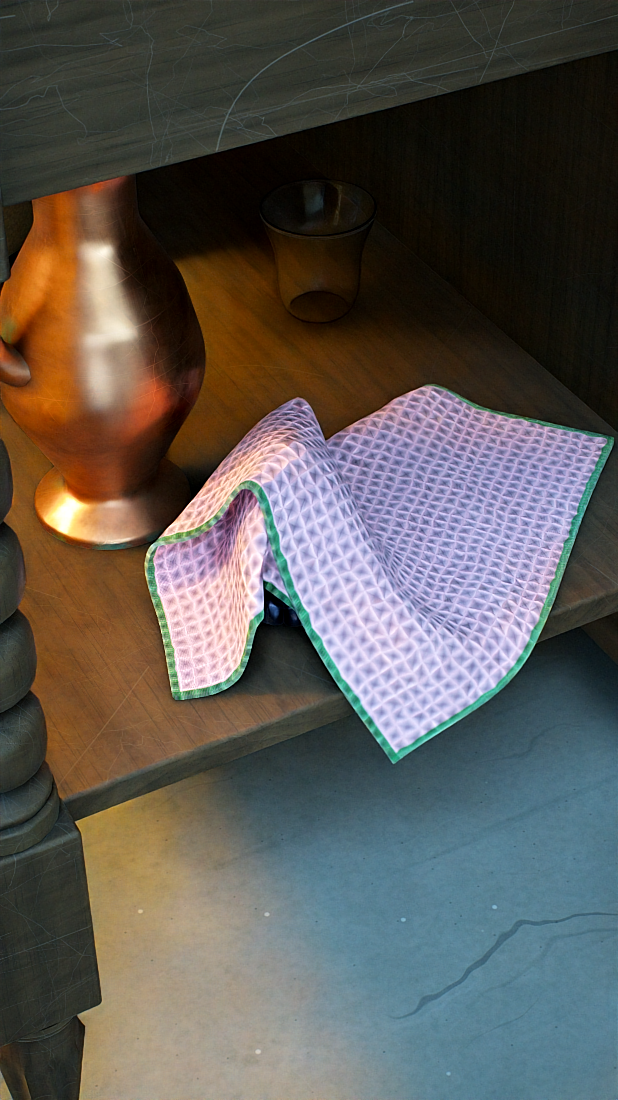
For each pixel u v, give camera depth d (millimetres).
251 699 1027
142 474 1117
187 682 1034
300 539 1020
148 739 1005
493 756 1325
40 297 1030
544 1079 1120
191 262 1381
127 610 1085
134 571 1112
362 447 1184
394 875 1243
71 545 1131
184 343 1063
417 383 1259
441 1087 1117
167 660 1048
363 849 1260
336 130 1551
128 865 1252
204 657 1047
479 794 1298
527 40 769
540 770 1315
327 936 1204
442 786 1304
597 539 1130
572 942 1199
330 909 1221
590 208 1255
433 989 1172
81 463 1089
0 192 682
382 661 1032
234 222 1426
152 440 1080
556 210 1293
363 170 1531
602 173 1229
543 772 1313
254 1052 1137
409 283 1356
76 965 952
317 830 1274
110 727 1012
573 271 1298
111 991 1173
